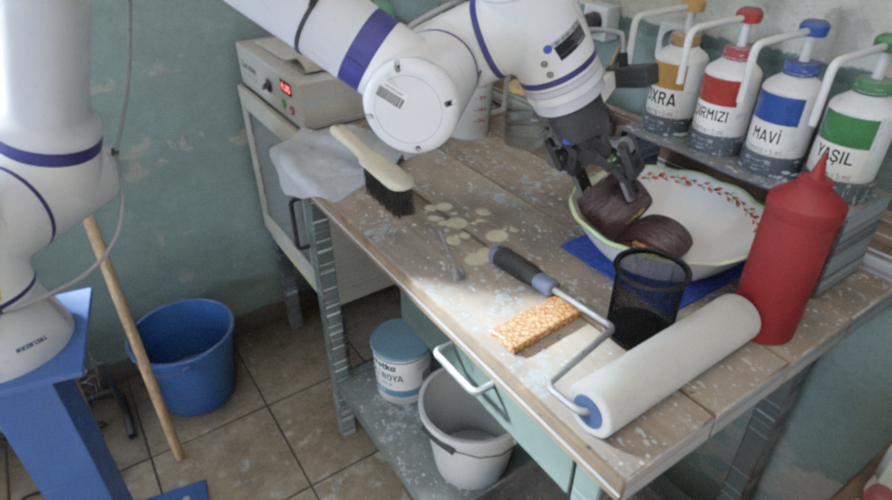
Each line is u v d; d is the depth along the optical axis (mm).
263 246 1954
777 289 685
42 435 1045
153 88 1550
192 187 1729
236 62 1638
